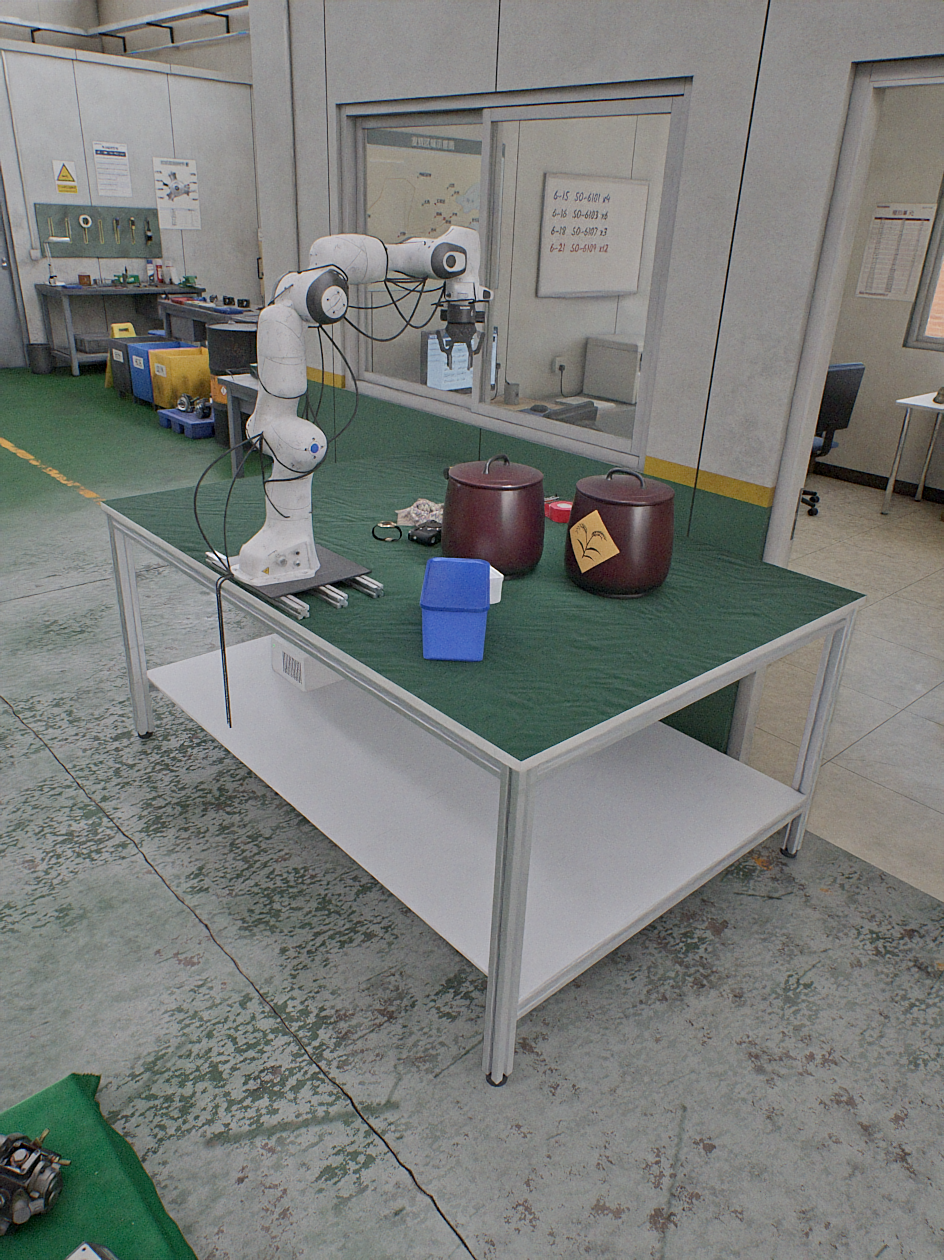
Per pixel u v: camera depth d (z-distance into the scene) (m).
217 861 2.631
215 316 7.825
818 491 6.589
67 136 9.224
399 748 2.784
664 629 2.161
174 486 6.010
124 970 2.250
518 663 1.964
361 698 3.057
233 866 2.614
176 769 3.044
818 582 2.491
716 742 2.993
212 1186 1.772
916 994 2.292
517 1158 1.849
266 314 2.041
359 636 2.053
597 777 2.687
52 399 8.321
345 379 4.043
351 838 2.379
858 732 3.464
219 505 2.885
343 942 2.364
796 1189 1.818
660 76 2.542
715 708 2.960
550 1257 1.679
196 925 2.397
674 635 2.132
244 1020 2.128
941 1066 2.100
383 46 3.312
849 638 2.466
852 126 2.234
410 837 2.393
